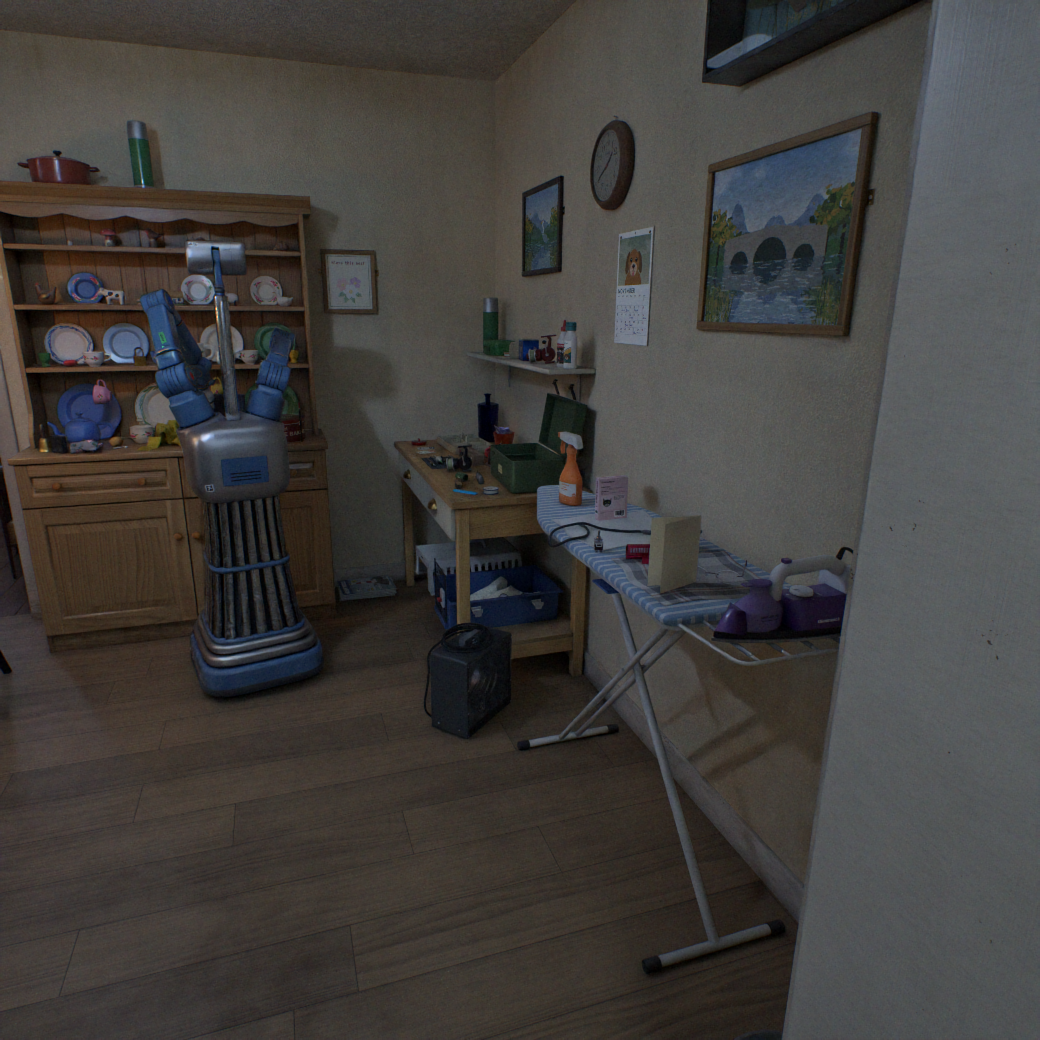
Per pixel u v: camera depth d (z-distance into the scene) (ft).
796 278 5.306
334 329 11.778
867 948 2.262
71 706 8.986
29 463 9.564
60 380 10.665
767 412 5.785
